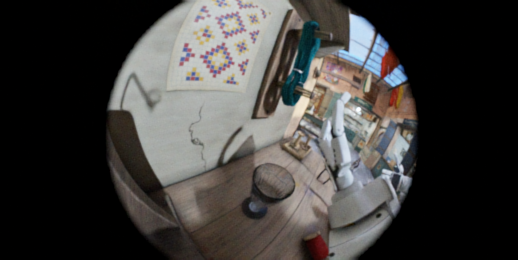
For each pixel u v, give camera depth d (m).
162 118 0.126
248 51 0.179
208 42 0.111
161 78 0.090
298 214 0.231
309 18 0.193
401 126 1.044
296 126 0.788
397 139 1.341
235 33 0.129
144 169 0.114
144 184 0.115
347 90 3.729
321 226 0.190
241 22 0.115
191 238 0.098
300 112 0.685
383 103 2.357
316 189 0.336
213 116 0.220
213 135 0.249
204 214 0.167
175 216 0.113
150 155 0.124
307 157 0.538
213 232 0.135
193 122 0.187
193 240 0.096
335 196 0.093
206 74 0.151
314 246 0.112
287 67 0.276
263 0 0.081
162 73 0.087
